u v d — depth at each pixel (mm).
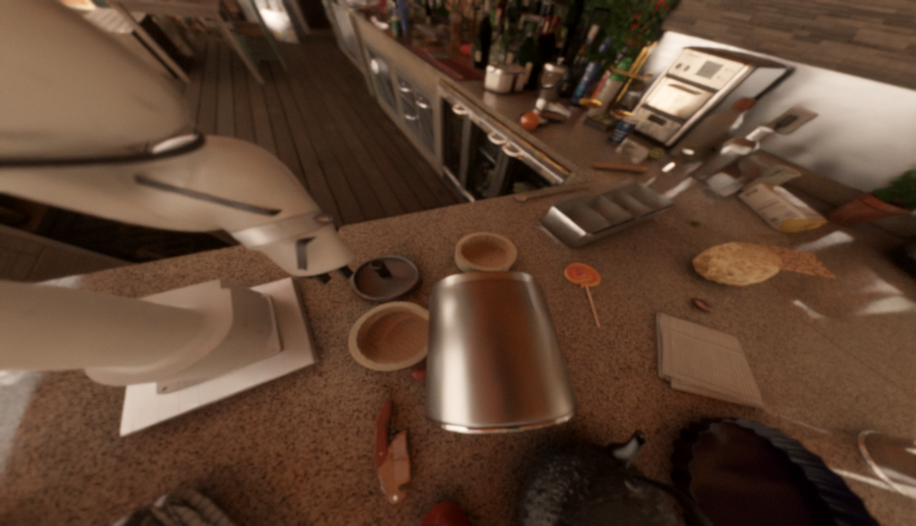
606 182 731
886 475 312
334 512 237
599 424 314
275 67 3334
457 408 190
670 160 900
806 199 831
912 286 590
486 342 213
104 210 146
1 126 95
